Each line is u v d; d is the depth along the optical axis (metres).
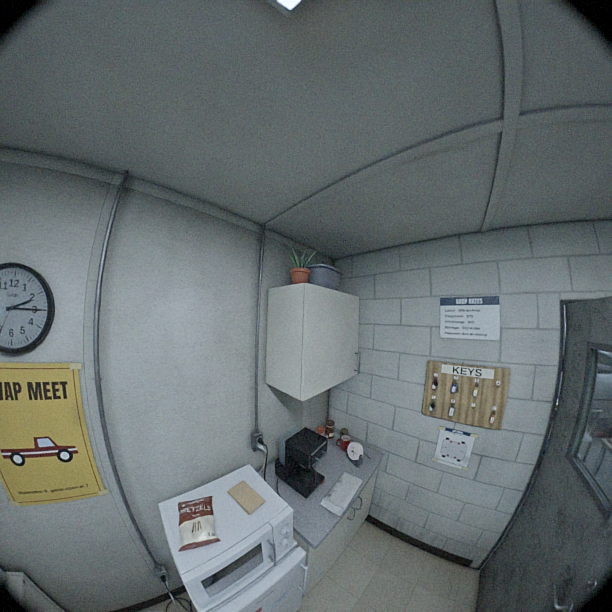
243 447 0.903
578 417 0.318
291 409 1.200
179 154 0.470
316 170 0.587
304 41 0.188
